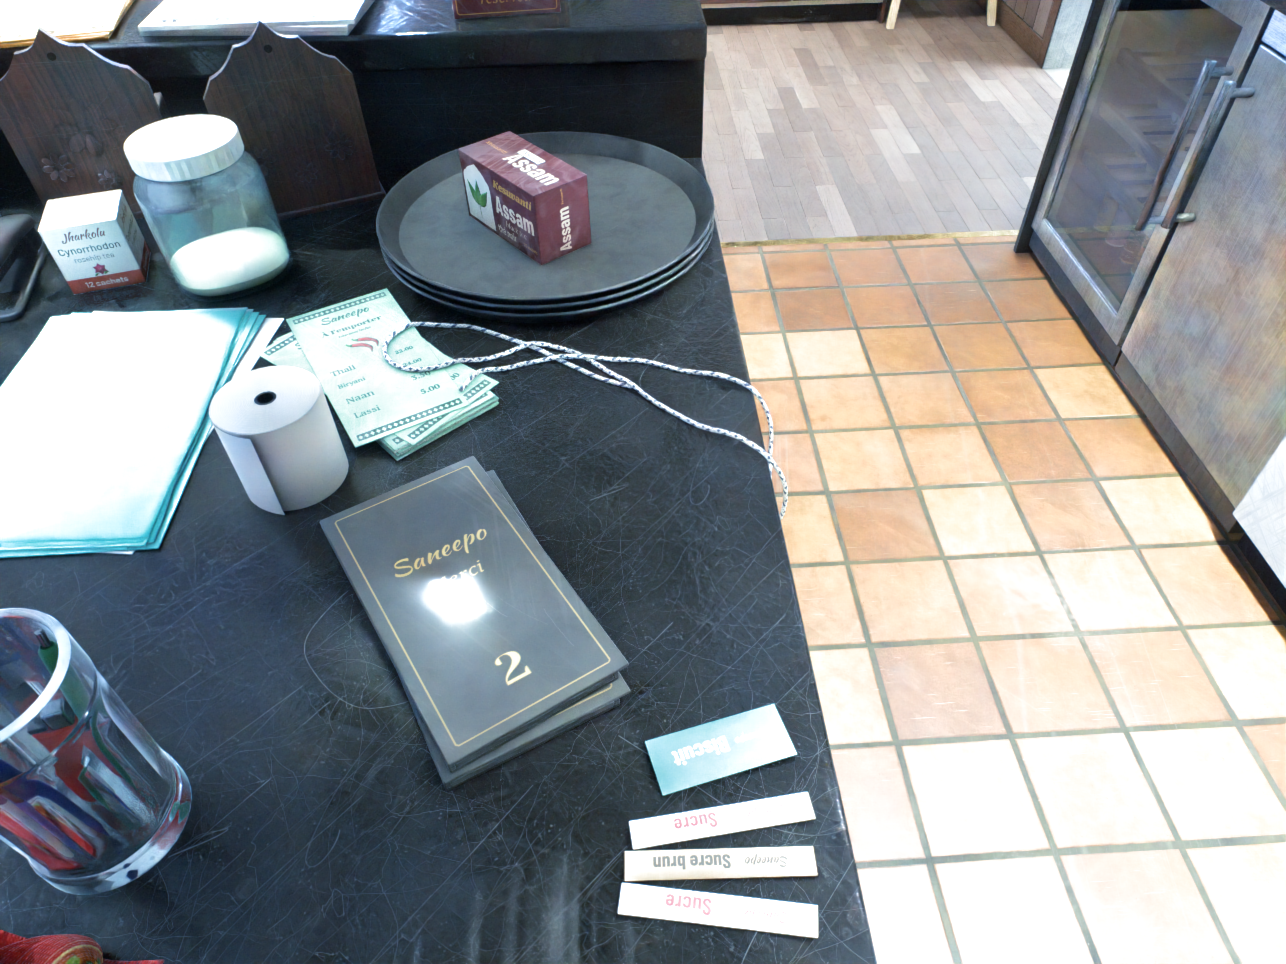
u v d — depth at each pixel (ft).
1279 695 5.196
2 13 3.267
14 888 1.575
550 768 1.723
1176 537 6.068
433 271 2.859
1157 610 5.637
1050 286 8.267
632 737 1.767
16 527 2.157
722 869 1.562
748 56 12.441
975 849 4.586
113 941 1.511
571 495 2.244
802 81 11.783
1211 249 5.926
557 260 2.897
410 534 2.062
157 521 2.176
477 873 1.583
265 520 2.197
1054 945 4.257
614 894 1.555
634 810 1.661
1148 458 6.618
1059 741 5.008
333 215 3.280
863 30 13.118
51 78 2.900
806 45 12.713
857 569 5.907
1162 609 5.642
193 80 3.263
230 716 1.812
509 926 1.519
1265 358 5.482
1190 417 6.232
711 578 2.050
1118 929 4.306
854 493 6.404
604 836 1.627
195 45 3.119
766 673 1.868
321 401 2.136
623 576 2.057
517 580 1.962
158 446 2.358
